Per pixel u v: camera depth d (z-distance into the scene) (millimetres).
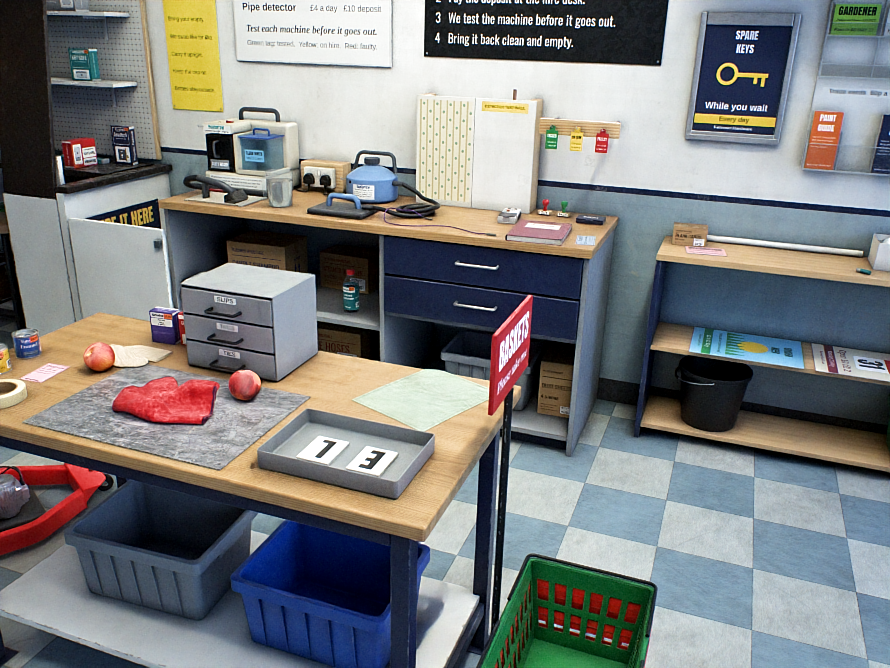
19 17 3352
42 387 1863
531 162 3281
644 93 3151
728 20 2939
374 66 3501
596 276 3079
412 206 3362
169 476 1559
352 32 3484
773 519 2791
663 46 3069
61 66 4094
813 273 2853
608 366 3597
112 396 1820
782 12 2890
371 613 2032
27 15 3335
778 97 2977
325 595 2092
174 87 3912
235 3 3636
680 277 3346
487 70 3342
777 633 2260
